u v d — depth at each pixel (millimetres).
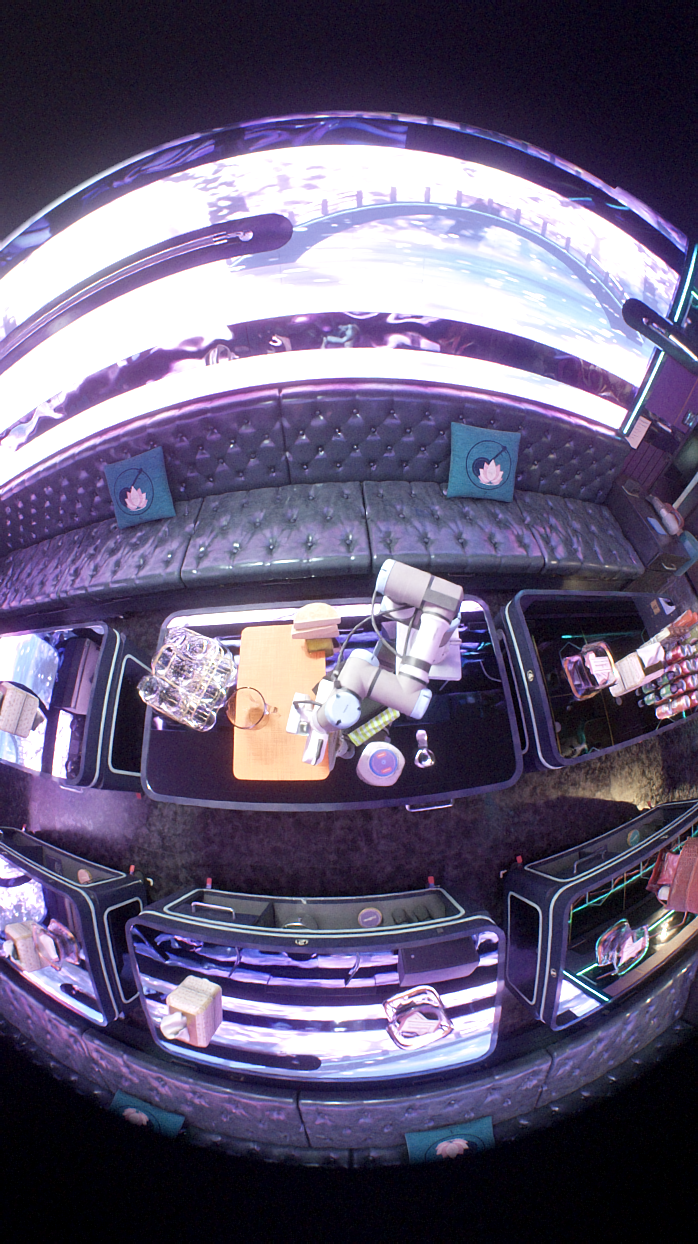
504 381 1218
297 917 915
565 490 1682
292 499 1585
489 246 525
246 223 438
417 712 572
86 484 1399
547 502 1661
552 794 1289
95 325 666
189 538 1499
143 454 1307
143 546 1476
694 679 802
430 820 1279
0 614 1380
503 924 1002
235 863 1182
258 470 1587
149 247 403
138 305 674
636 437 1293
